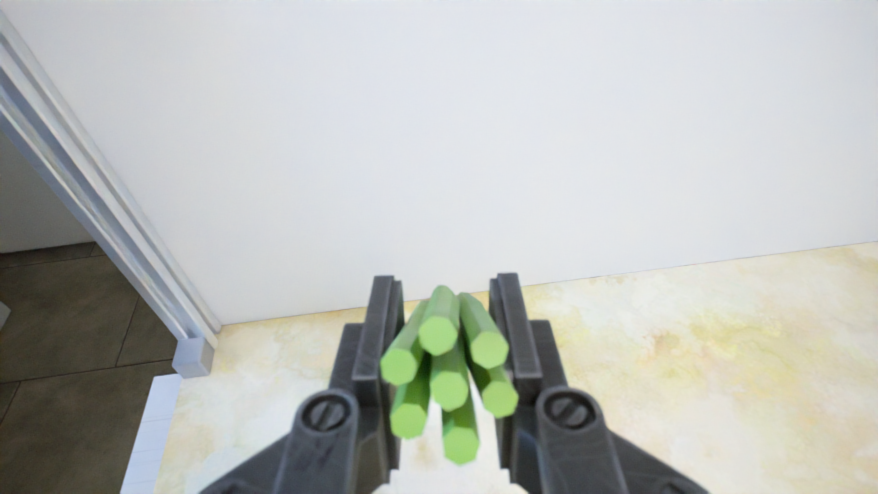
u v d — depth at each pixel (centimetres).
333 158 40.7
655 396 46.4
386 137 39.8
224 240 46.2
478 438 7.9
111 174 39.0
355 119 38.3
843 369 46.8
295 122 38.0
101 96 35.1
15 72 30.9
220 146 38.9
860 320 49.9
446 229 47.9
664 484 8.6
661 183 46.4
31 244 179.5
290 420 47.6
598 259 53.5
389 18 33.1
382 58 35.0
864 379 46.0
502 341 8.1
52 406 145.8
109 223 39.5
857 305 51.0
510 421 10.7
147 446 47.5
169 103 36.0
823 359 47.5
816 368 47.0
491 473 43.1
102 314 166.3
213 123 37.4
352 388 10.9
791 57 38.3
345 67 35.3
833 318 50.2
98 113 36.0
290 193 42.9
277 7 32.0
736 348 48.9
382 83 36.4
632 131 41.7
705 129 42.4
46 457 136.0
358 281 52.3
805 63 38.8
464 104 38.3
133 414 142.0
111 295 171.4
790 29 36.6
